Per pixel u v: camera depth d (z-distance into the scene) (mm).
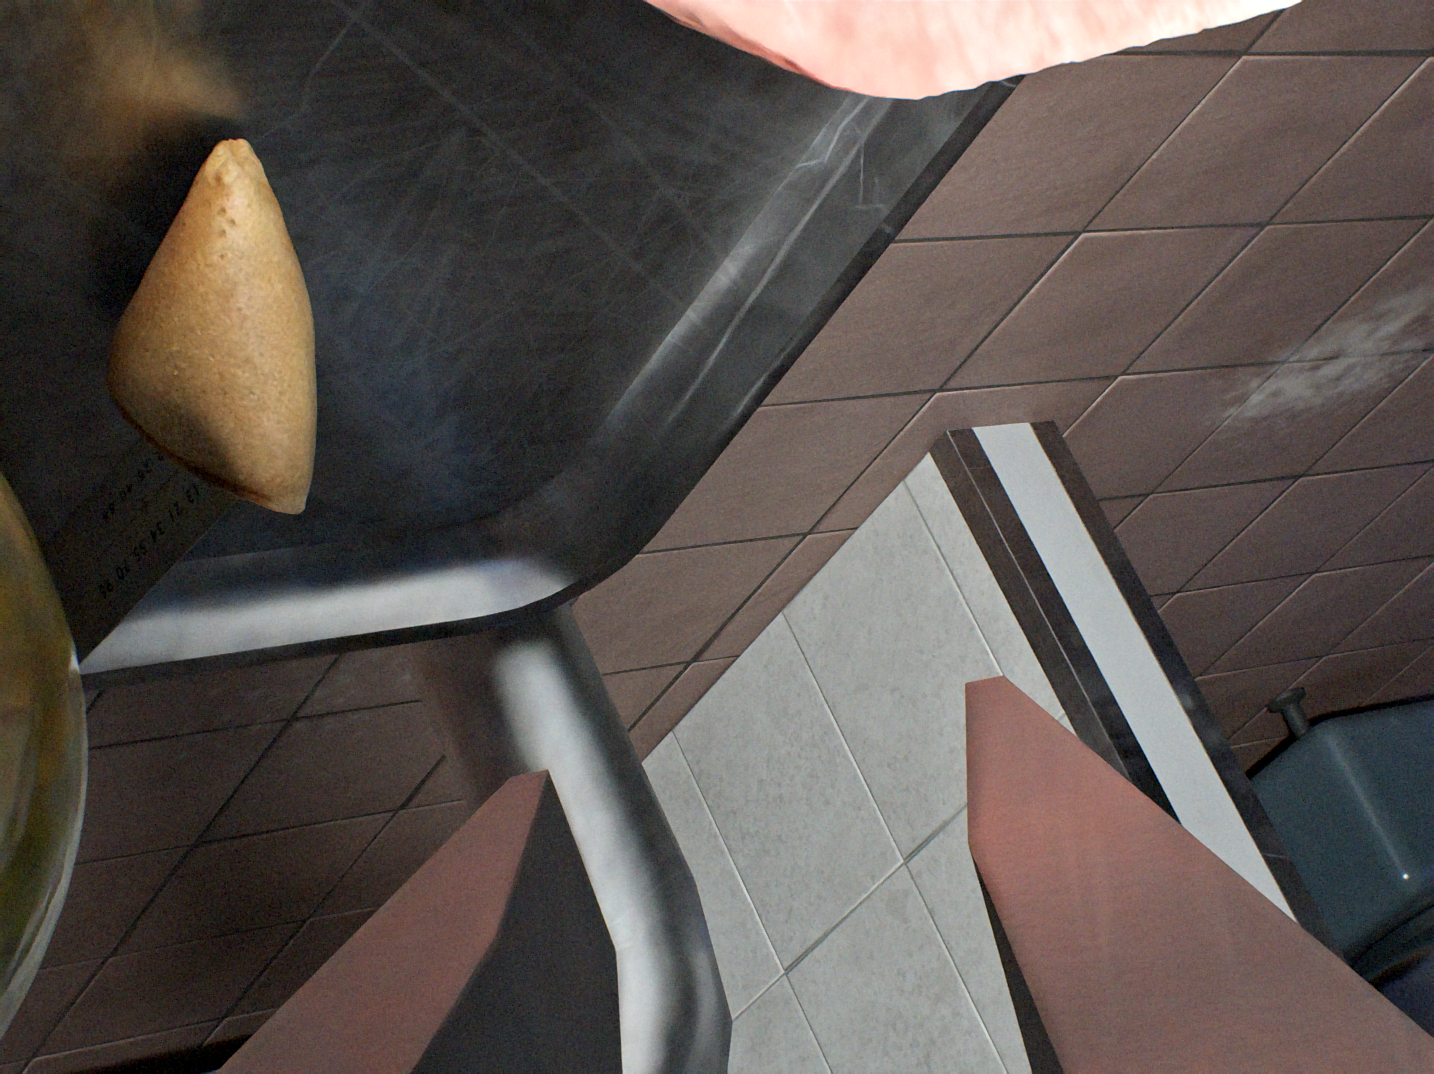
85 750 286
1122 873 104
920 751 2734
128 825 2678
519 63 356
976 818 111
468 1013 109
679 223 401
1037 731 118
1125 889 103
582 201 387
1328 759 3645
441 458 429
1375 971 3610
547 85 362
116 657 418
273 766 2698
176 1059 3225
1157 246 2537
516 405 425
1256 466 3047
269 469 348
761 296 418
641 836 448
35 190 339
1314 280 2726
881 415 2598
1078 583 2646
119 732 2516
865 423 2598
